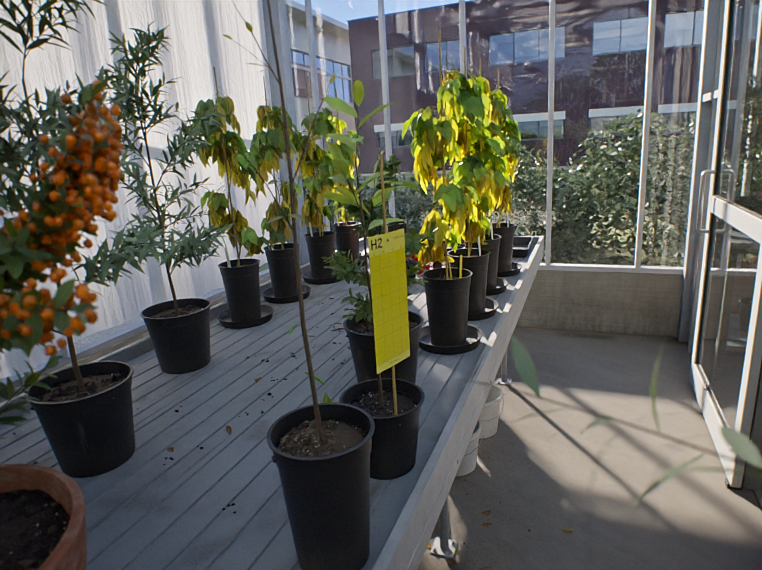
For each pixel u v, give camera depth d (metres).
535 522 1.889
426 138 1.462
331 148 0.913
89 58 2.338
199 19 2.939
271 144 2.033
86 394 1.044
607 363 3.173
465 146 1.834
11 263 0.404
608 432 2.434
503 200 2.454
